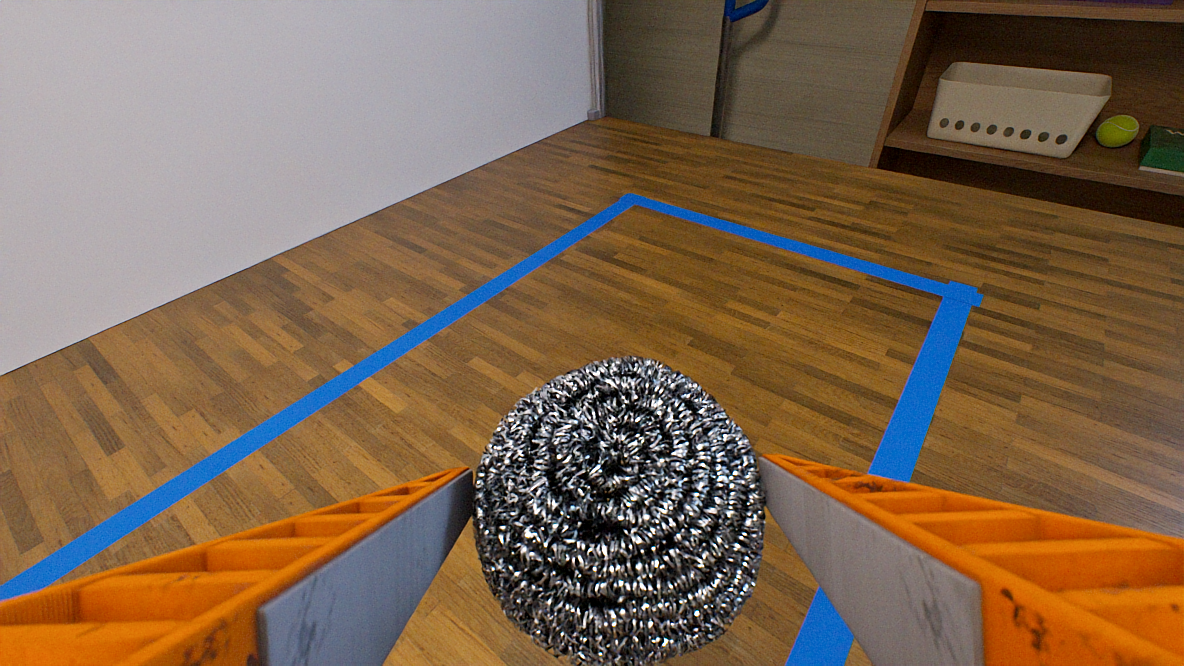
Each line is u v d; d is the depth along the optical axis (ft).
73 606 0.196
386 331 1.817
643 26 5.789
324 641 0.210
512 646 1.017
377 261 2.196
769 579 1.097
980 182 4.594
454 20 2.537
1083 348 1.606
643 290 1.948
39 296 1.721
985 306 1.789
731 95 5.594
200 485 1.343
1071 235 2.129
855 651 0.986
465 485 0.409
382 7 2.251
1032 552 0.187
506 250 2.223
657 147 3.107
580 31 3.229
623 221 2.386
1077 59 3.840
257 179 2.107
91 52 1.616
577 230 2.336
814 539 0.308
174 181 1.895
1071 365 1.551
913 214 2.324
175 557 0.229
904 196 2.467
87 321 1.842
